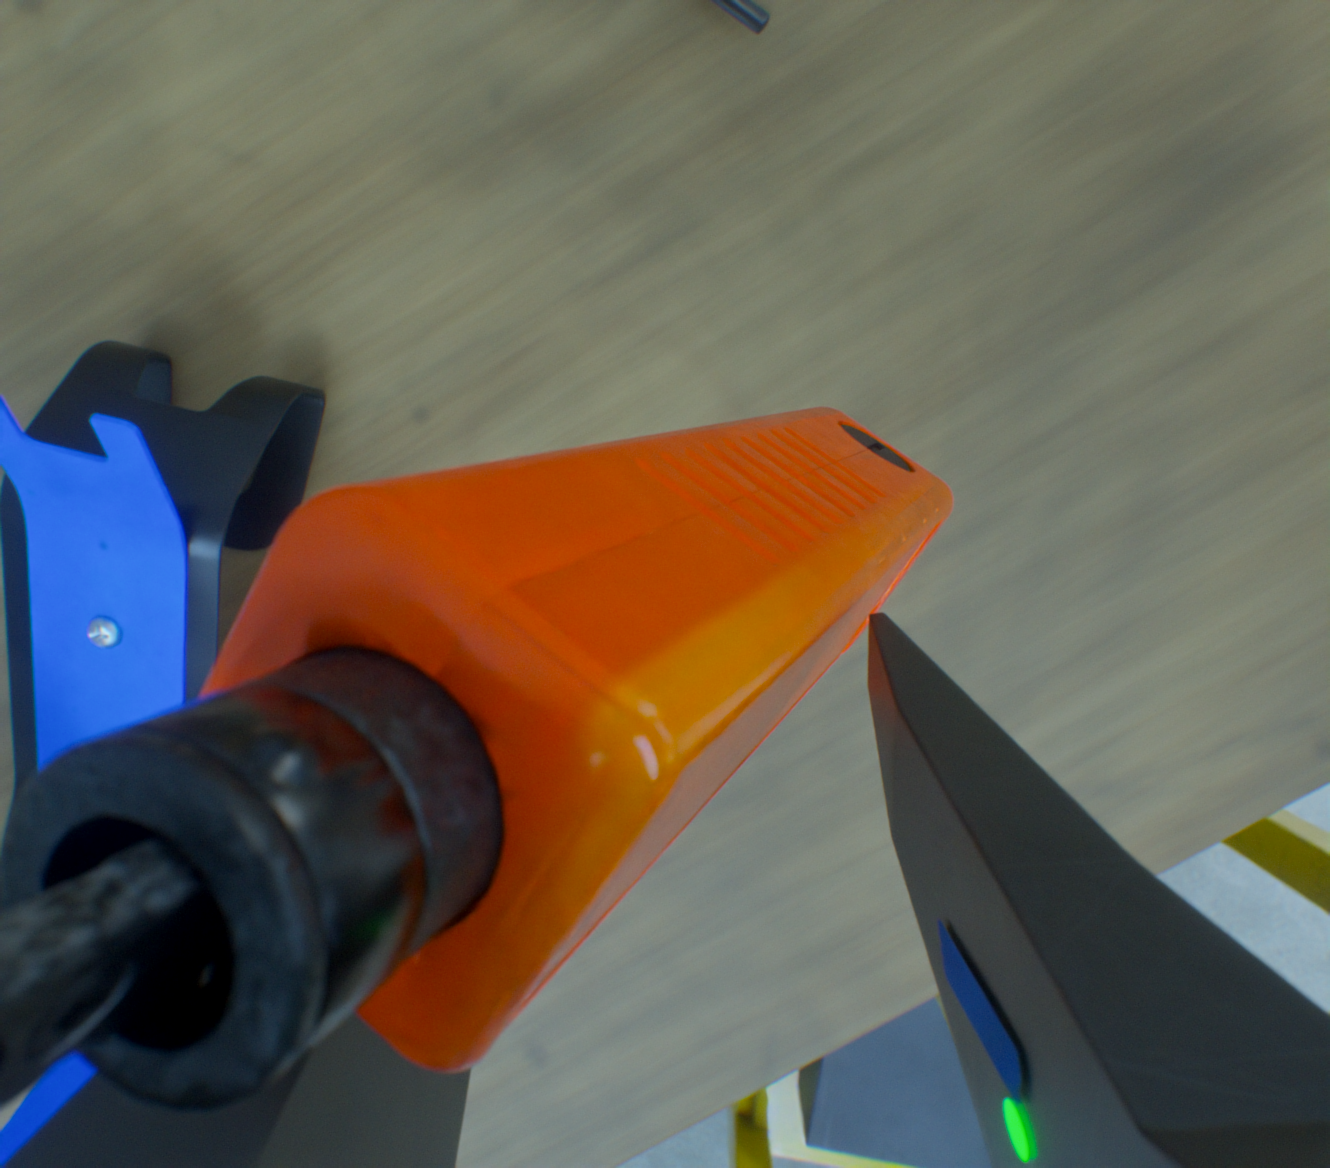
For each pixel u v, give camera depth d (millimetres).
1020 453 268
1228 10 259
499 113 272
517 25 270
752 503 101
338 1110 77
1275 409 264
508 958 63
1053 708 271
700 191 269
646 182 270
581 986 284
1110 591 269
